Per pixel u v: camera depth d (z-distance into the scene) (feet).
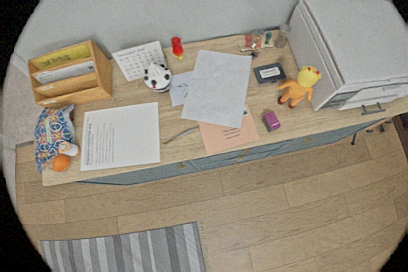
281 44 2.345
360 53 1.606
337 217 4.127
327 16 1.746
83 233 4.063
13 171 4.377
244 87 2.232
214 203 4.283
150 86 2.007
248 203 4.274
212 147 2.008
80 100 2.113
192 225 4.123
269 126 1.962
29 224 4.060
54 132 1.941
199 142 2.034
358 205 4.192
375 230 3.985
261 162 4.557
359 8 1.803
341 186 4.345
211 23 2.277
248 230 4.095
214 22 2.271
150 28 2.154
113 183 3.339
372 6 1.829
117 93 2.231
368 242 3.908
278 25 2.507
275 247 3.971
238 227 4.118
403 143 4.554
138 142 2.037
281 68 2.260
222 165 4.000
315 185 4.369
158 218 4.190
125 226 4.131
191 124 2.098
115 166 1.958
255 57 2.342
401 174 4.377
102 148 2.020
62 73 1.984
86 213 4.209
